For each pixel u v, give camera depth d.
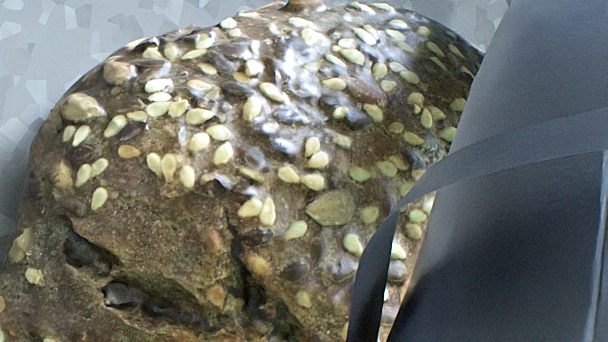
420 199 0.160
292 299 0.154
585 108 0.067
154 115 0.153
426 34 0.172
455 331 0.063
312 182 0.153
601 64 0.070
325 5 0.173
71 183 0.157
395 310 0.160
